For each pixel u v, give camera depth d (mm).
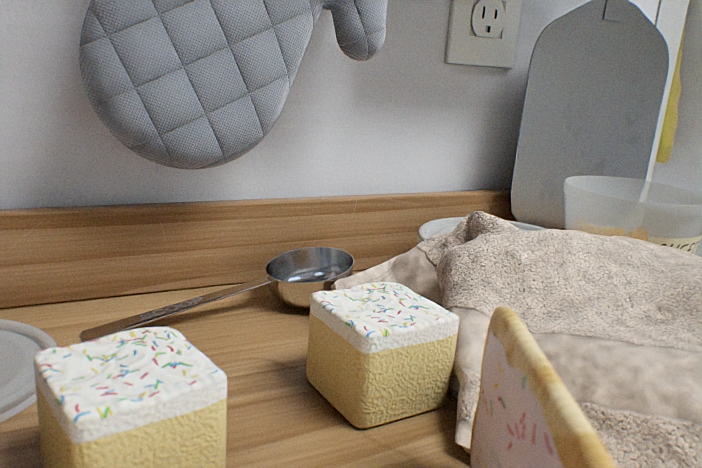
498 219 374
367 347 263
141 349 232
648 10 584
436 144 513
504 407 197
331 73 450
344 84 458
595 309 313
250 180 444
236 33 343
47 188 383
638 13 524
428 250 398
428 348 281
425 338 278
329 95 455
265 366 326
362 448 263
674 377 246
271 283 395
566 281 329
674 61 618
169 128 342
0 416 266
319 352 298
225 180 436
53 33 361
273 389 304
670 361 256
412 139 500
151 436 205
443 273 349
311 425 277
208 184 431
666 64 559
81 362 222
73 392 201
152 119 336
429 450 265
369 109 474
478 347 295
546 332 302
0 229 357
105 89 324
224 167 432
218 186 434
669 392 241
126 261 397
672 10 596
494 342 217
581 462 140
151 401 202
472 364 287
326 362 292
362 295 306
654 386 246
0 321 355
